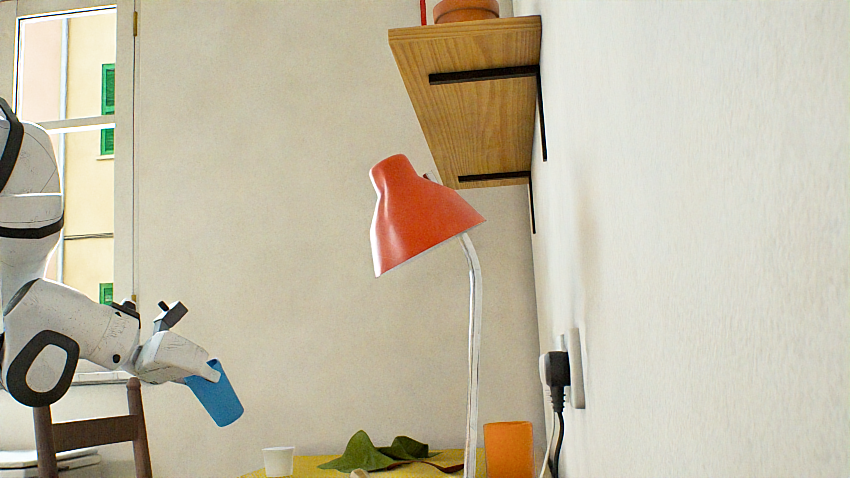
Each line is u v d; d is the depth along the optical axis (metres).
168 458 2.097
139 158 2.234
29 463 1.760
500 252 2.083
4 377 1.150
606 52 0.478
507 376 2.034
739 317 0.240
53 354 1.156
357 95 2.190
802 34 0.174
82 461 1.973
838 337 0.167
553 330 1.315
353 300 2.106
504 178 1.805
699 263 0.286
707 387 0.286
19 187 1.134
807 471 0.190
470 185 1.908
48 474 1.425
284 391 2.090
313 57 2.221
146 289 2.173
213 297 2.149
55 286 1.188
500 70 1.170
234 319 2.134
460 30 1.057
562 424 0.840
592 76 0.555
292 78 2.218
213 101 2.234
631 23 0.386
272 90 2.219
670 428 0.362
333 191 2.157
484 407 2.029
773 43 0.193
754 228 0.219
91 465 2.023
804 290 0.185
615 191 0.485
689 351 0.312
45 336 1.155
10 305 1.160
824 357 0.175
